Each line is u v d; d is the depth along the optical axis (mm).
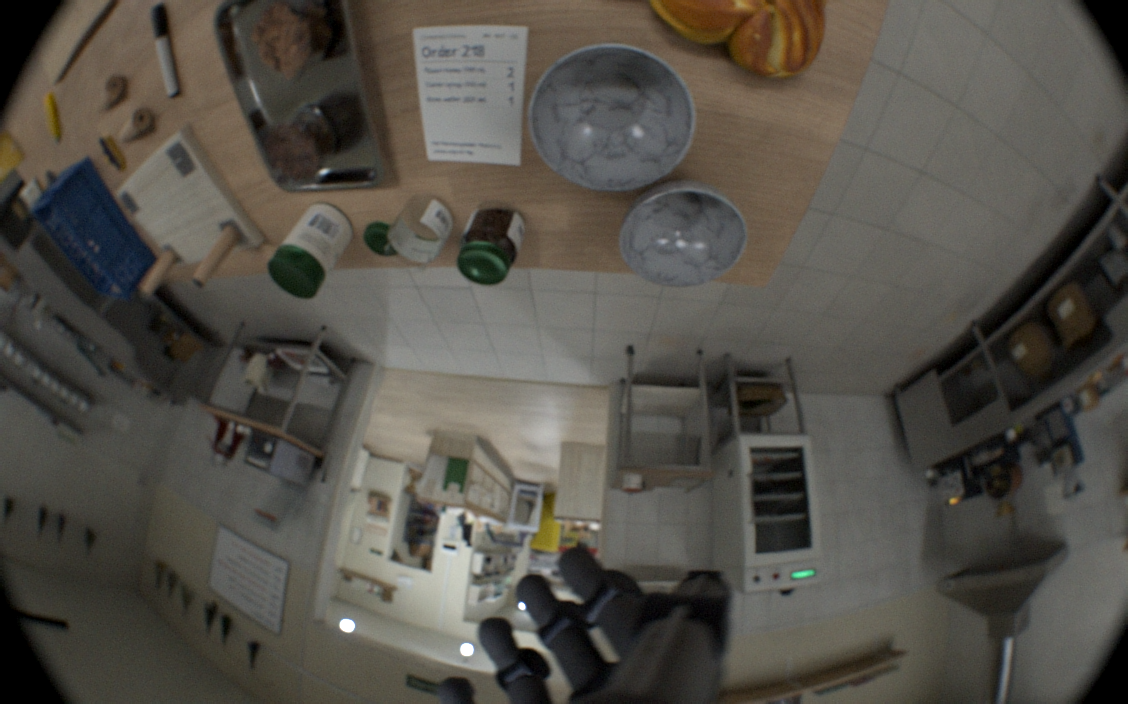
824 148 271
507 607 8259
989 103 499
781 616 1698
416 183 366
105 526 1172
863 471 2171
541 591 102
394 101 275
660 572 1946
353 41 198
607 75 252
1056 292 772
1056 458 721
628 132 292
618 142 298
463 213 405
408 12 198
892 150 858
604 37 224
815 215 1208
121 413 1640
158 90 172
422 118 294
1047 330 1004
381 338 2407
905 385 2310
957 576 1353
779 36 169
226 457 1934
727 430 2436
